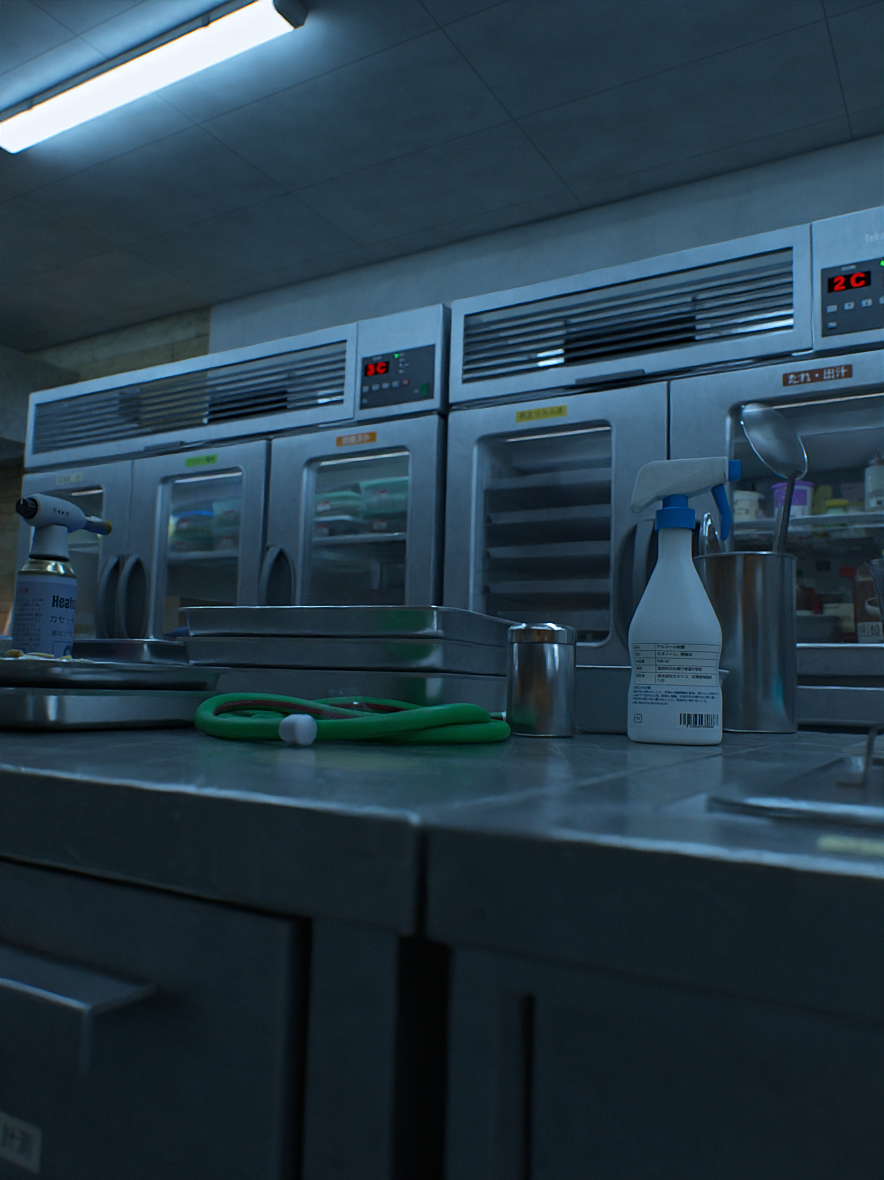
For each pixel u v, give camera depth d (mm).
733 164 3045
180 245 3736
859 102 2708
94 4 2409
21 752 483
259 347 2978
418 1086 324
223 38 2433
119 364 4635
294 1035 330
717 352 2196
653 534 2223
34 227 3624
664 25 2421
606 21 2413
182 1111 344
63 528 1121
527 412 2440
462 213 3414
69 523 1131
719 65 2568
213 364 3080
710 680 751
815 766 483
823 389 2055
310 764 460
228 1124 332
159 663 1130
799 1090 261
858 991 226
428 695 890
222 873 336
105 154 3101
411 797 342
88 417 3402
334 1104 319
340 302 3925
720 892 245
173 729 743
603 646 2263
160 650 1128
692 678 749
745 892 242
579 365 2539
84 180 3268
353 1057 317
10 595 4909
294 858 319
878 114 2761
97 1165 364
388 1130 308
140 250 3791
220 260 3859
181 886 346
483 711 694
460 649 932
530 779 424
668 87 2668
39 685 647
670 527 777
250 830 331
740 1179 267
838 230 2081
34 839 392
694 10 2364
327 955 327
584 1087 293
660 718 748
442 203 3348
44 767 409
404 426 2643
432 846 292
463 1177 287
